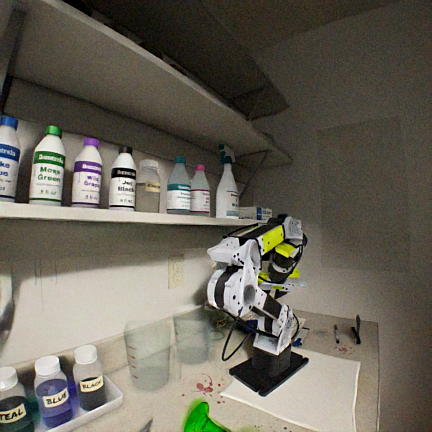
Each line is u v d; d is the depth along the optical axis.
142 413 0.354
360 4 0.761
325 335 0.694
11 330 0.327
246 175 1.070
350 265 0.845
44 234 0.388
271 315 0.466
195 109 0.529
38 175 0.301
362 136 0.835
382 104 0.780
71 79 0.368
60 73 0.345
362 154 0.835
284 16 0.908
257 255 0.409
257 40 1.092
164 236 0.652
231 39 0.594
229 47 0.630
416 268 0.685
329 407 0.362
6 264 0.337
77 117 0.442
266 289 0.643
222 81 0.818
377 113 0.794
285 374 0.482
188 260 0.758
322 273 0.915
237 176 1.002
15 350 0.326
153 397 0.406
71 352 0.405
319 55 0.951
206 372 0.513
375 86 0.795
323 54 0.938
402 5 0.683
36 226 0.375
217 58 0.684
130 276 0.572
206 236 0.812
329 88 0.924
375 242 0.790
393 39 0.729
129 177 0.437
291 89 1.046
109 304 0.515
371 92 0.807
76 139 0.460
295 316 0.872
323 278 0.911
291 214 1.024
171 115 0.557
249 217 0.853
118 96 0.451
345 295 0.845
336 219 0.895
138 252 0.576
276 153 0.856
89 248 0.467
